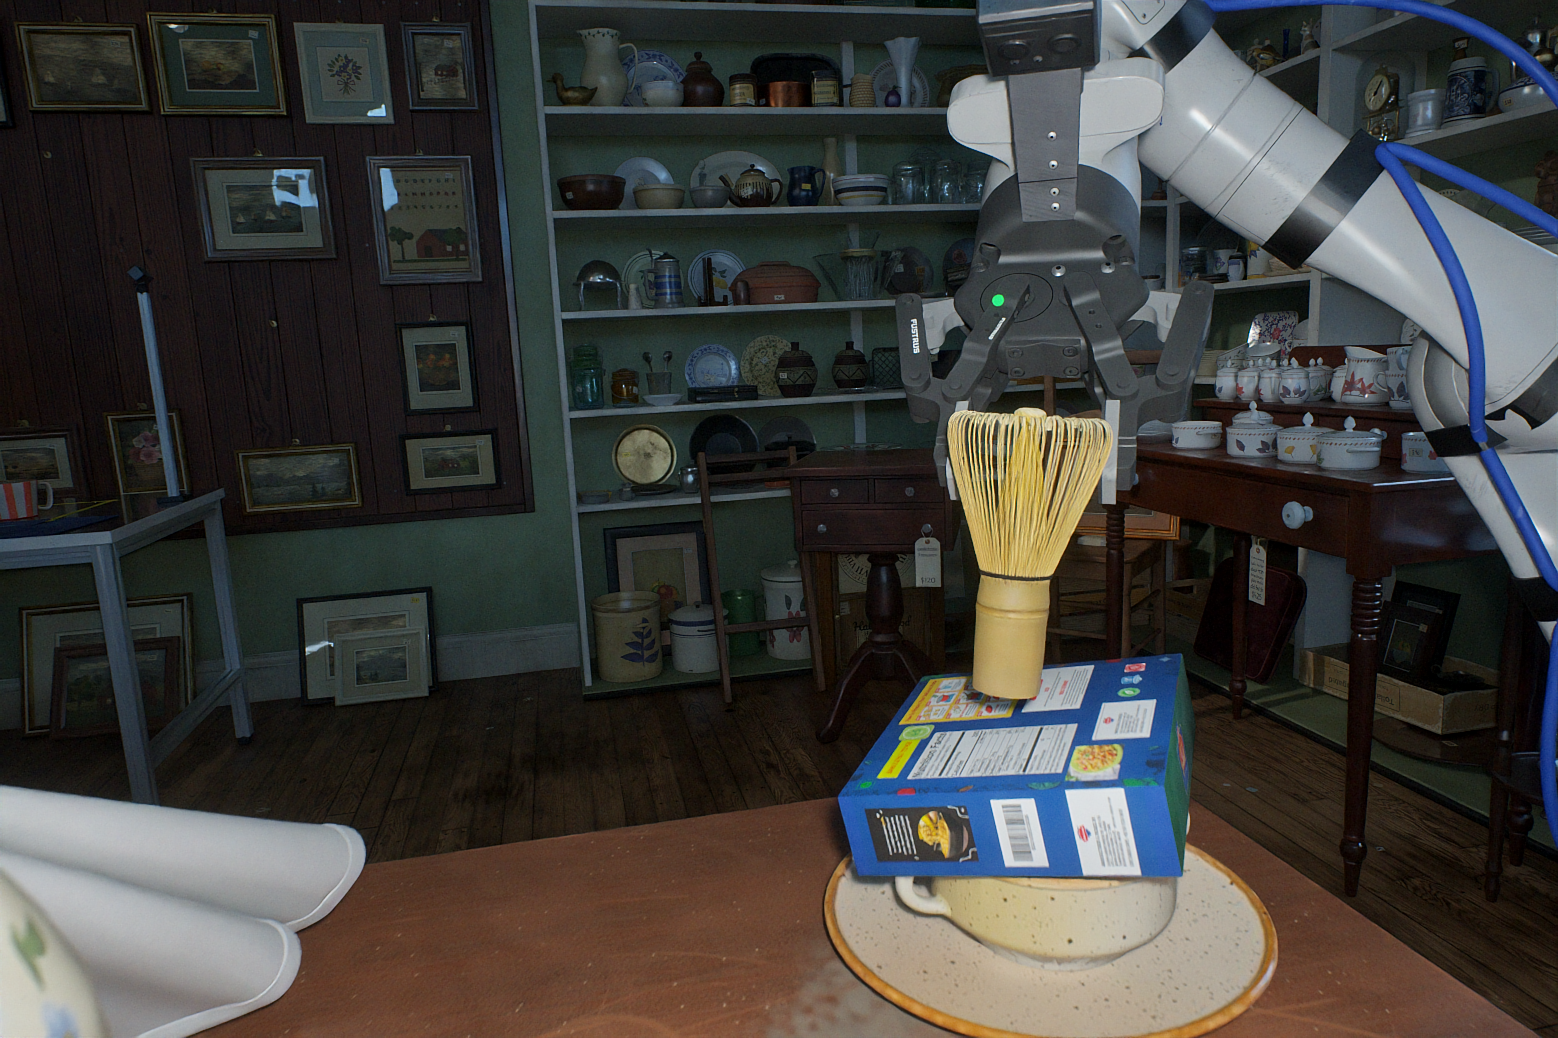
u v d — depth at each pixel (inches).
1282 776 89.89
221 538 106.06
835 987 16.99
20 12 107.22
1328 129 21.22
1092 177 17.58
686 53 123.20
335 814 91.37
